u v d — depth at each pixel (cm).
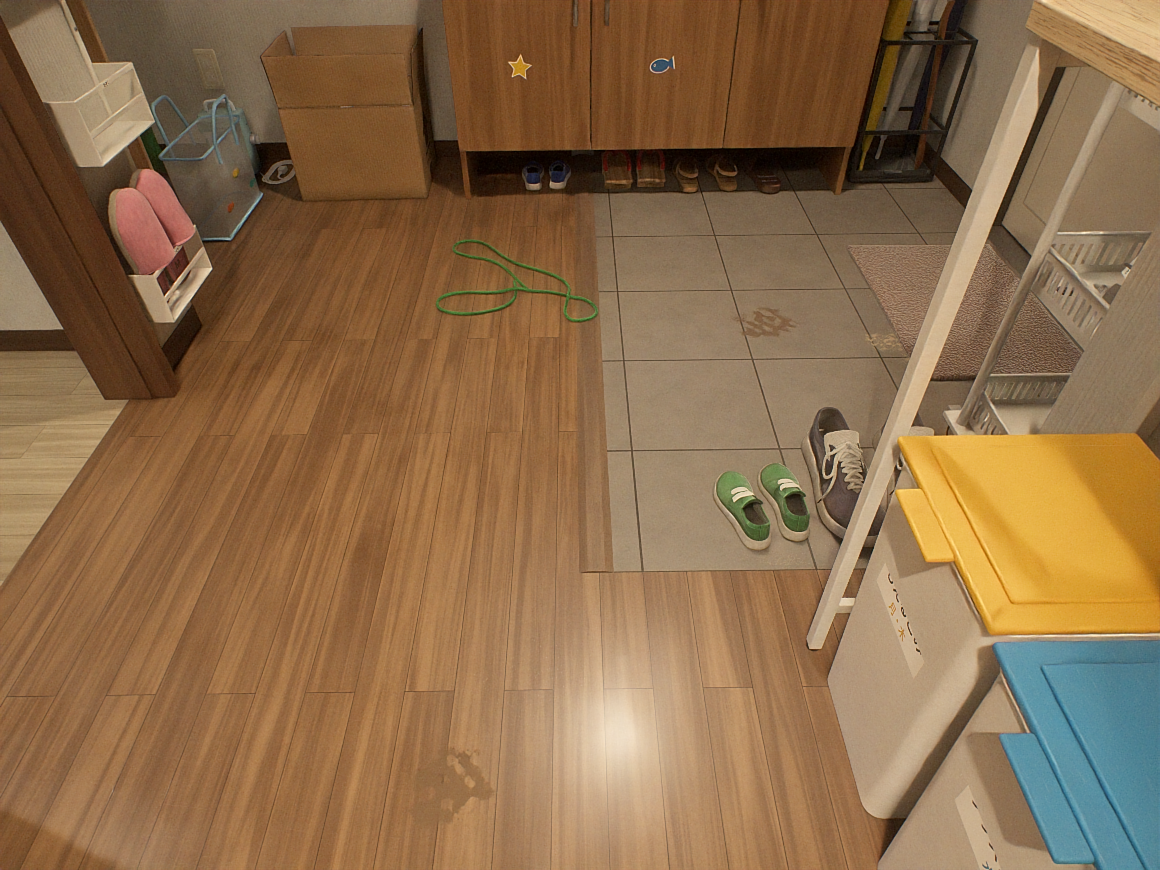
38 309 167.6
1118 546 68.4
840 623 118.2
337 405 159.4
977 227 66.0
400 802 98.4
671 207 228.5
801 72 207.2
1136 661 60.3
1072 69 185.0
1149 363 84.1
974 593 65.6
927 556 68.7
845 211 225.5
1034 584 65.3
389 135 220.6
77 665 113.8
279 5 226.5
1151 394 81.0
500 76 207.2
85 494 140.5
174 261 163.2
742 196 233.8
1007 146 61.1
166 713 107.9
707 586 123.7
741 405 158.2
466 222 222.2
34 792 99.8
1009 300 185.9
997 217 214.7
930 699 76.2
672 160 255.3
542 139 219.3
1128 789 52.3
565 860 93.1
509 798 98.7
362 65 206.3
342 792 99.4
